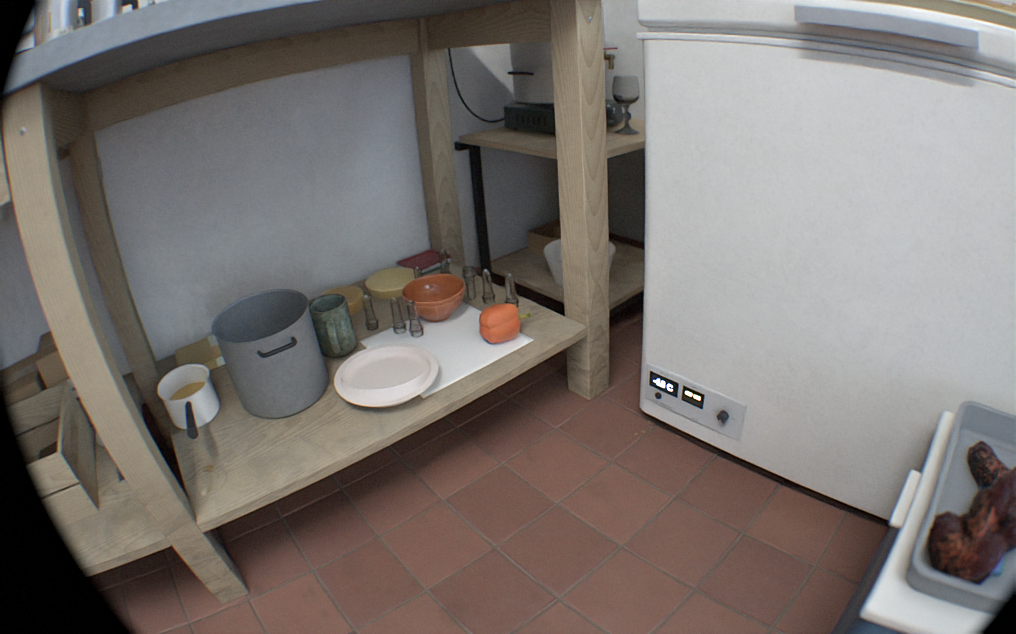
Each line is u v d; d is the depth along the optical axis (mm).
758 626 602
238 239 1115
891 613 313
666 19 769
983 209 496
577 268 1091
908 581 335
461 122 1511
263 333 965
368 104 1289
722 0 689
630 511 880
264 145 1113
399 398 860
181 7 422
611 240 1777
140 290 937
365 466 999
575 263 1091
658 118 847
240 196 1097
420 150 1411
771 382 829
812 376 765
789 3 616
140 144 874
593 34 929
